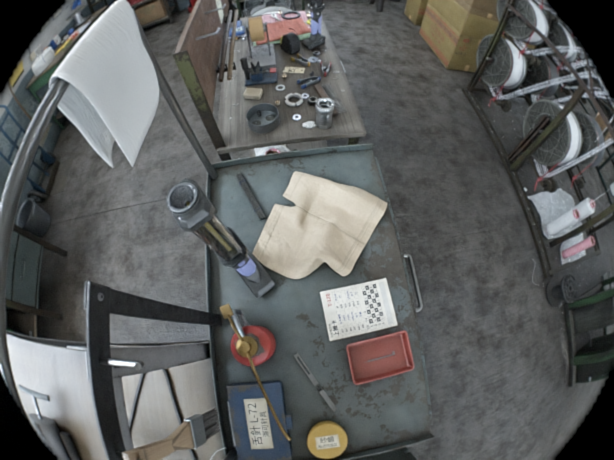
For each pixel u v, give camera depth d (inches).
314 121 31.03
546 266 54.80
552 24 37.08
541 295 52.37
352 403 18.78
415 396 18.71
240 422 17.46
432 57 84.16
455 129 70.42
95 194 65.19
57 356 8.14
